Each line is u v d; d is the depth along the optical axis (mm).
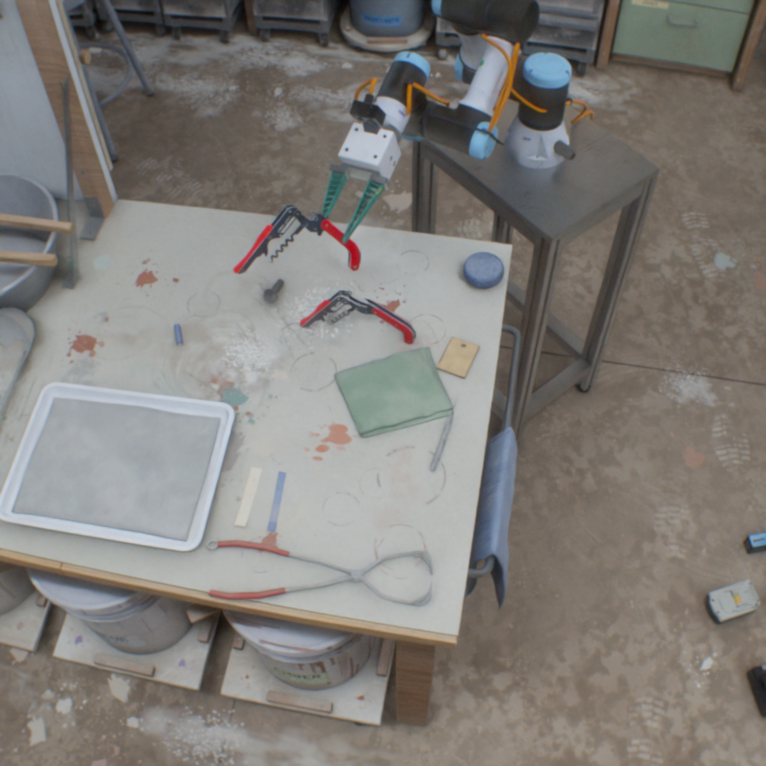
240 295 1574
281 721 1903
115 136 2989
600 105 3066
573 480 2238
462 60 1612
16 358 1500
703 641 1995
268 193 2814
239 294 1575
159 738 1877
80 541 1308
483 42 1521
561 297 2570
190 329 1532
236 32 3327
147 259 1624
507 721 1902
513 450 1472
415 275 1597
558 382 2238
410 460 1387
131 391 1435
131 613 1658
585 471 2252
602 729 1886
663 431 2316
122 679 1951
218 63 3213
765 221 2752
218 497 1352
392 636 1245
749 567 2096
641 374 2419
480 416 1431
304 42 3280
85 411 1423
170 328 1534
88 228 1667
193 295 1575
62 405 1429
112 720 1897
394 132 1355
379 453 1394
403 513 1337
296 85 3128
